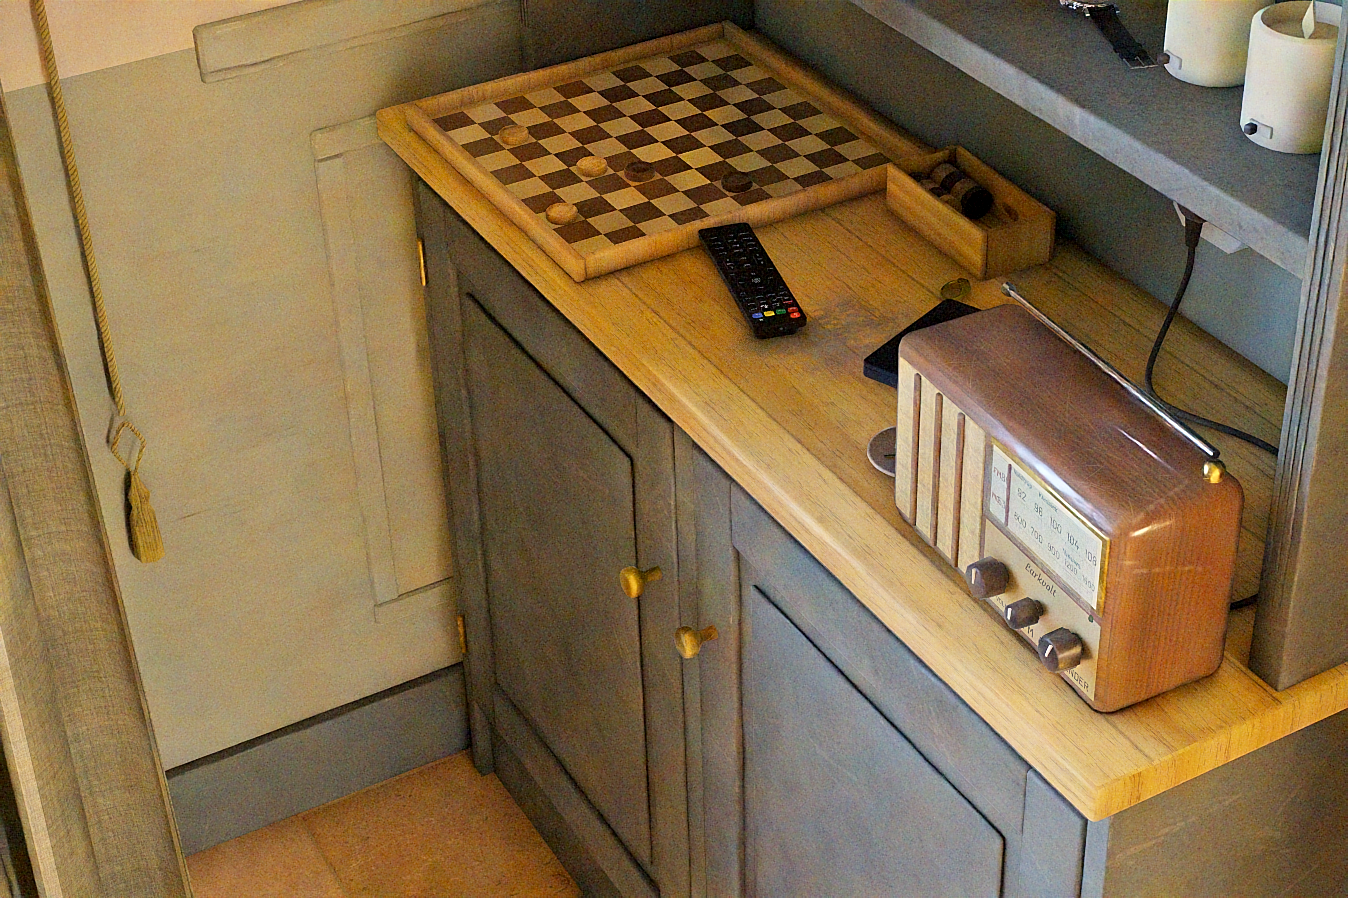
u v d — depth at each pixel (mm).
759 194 2017
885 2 1632
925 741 1635
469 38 2262
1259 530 1596
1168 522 1354
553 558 2214
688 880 2147
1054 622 1436
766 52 2233
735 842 2006
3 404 2046
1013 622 1438
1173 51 1486
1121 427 1424
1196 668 1436
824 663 1735
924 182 1970
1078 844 1469
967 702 1498
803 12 2233
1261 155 1400
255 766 2560
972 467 1477
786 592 1751
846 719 1731
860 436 1709
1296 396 1346
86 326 2205
